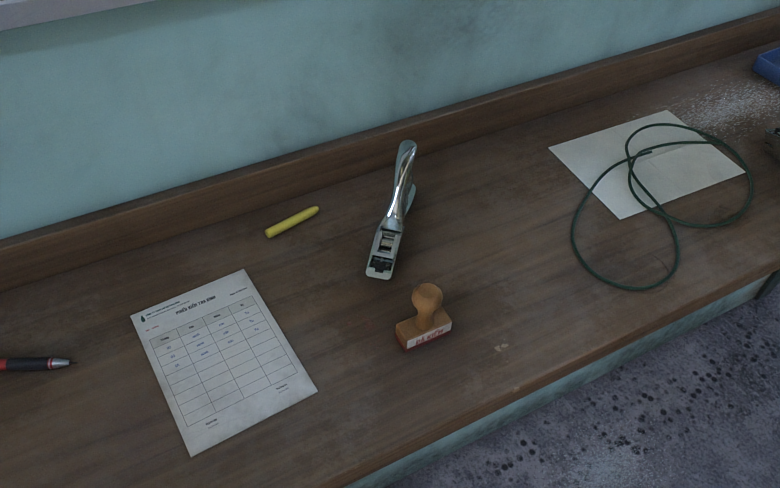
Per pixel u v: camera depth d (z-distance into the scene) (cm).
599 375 162.1
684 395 160.2
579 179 71.3
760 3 87.2
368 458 49.0
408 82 66.5
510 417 151.2
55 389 52.0
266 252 62.6
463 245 64.0
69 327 56.0
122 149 56.0
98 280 59.6
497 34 68.0
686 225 66.9
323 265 61.7
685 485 144.7
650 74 83.5
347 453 49.2
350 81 62.8
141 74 52.2
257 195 65.0
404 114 69.3
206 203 62.6
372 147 68.3
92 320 56.6
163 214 61.0
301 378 53.2
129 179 58.3
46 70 48.5
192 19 51.2
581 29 73.7
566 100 78.7
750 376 164.5
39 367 52.5
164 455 48.6
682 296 60.6
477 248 63.8
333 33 58.3
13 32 45.7
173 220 62.0
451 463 146.4
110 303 57.9
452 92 70.5
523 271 62.0
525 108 76.0
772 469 147.9
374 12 58.9
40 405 51.0
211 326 56.4
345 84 62.8
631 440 151.6
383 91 65.7
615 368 164.6
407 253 63.1
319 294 59.3
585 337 57.1
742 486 145.0
